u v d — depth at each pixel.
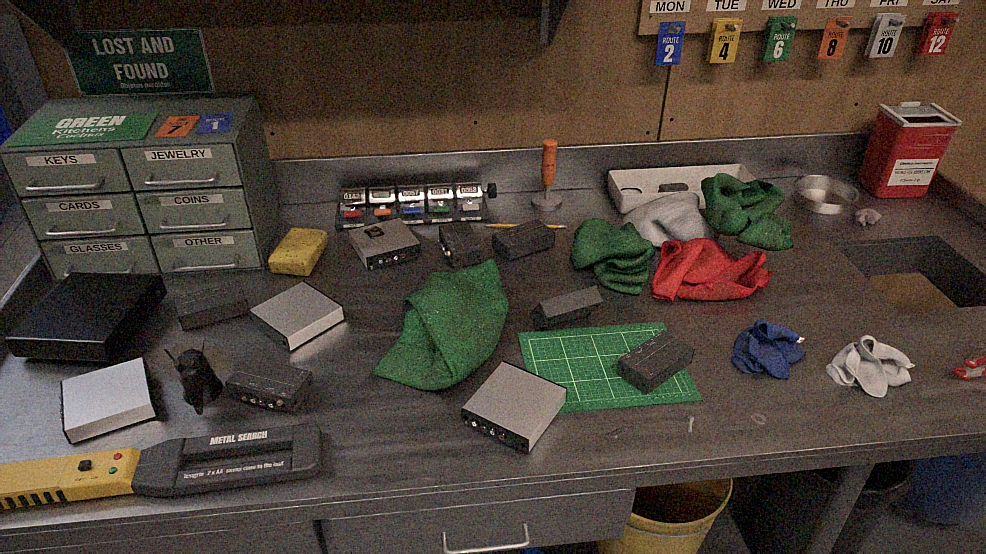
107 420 0.913
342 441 0.917
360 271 1.236
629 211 1.340
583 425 0.942
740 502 1.862
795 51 1.384
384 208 1.359
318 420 0.947
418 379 1.004
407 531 0.909
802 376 1.023
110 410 0.919
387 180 1.425
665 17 1.293
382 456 0.897
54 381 1.005
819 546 1.128
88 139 1.085
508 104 1.375
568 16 1.288
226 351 1.060
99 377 0.970
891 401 0.982
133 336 1.068
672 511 1.507
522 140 1.425
